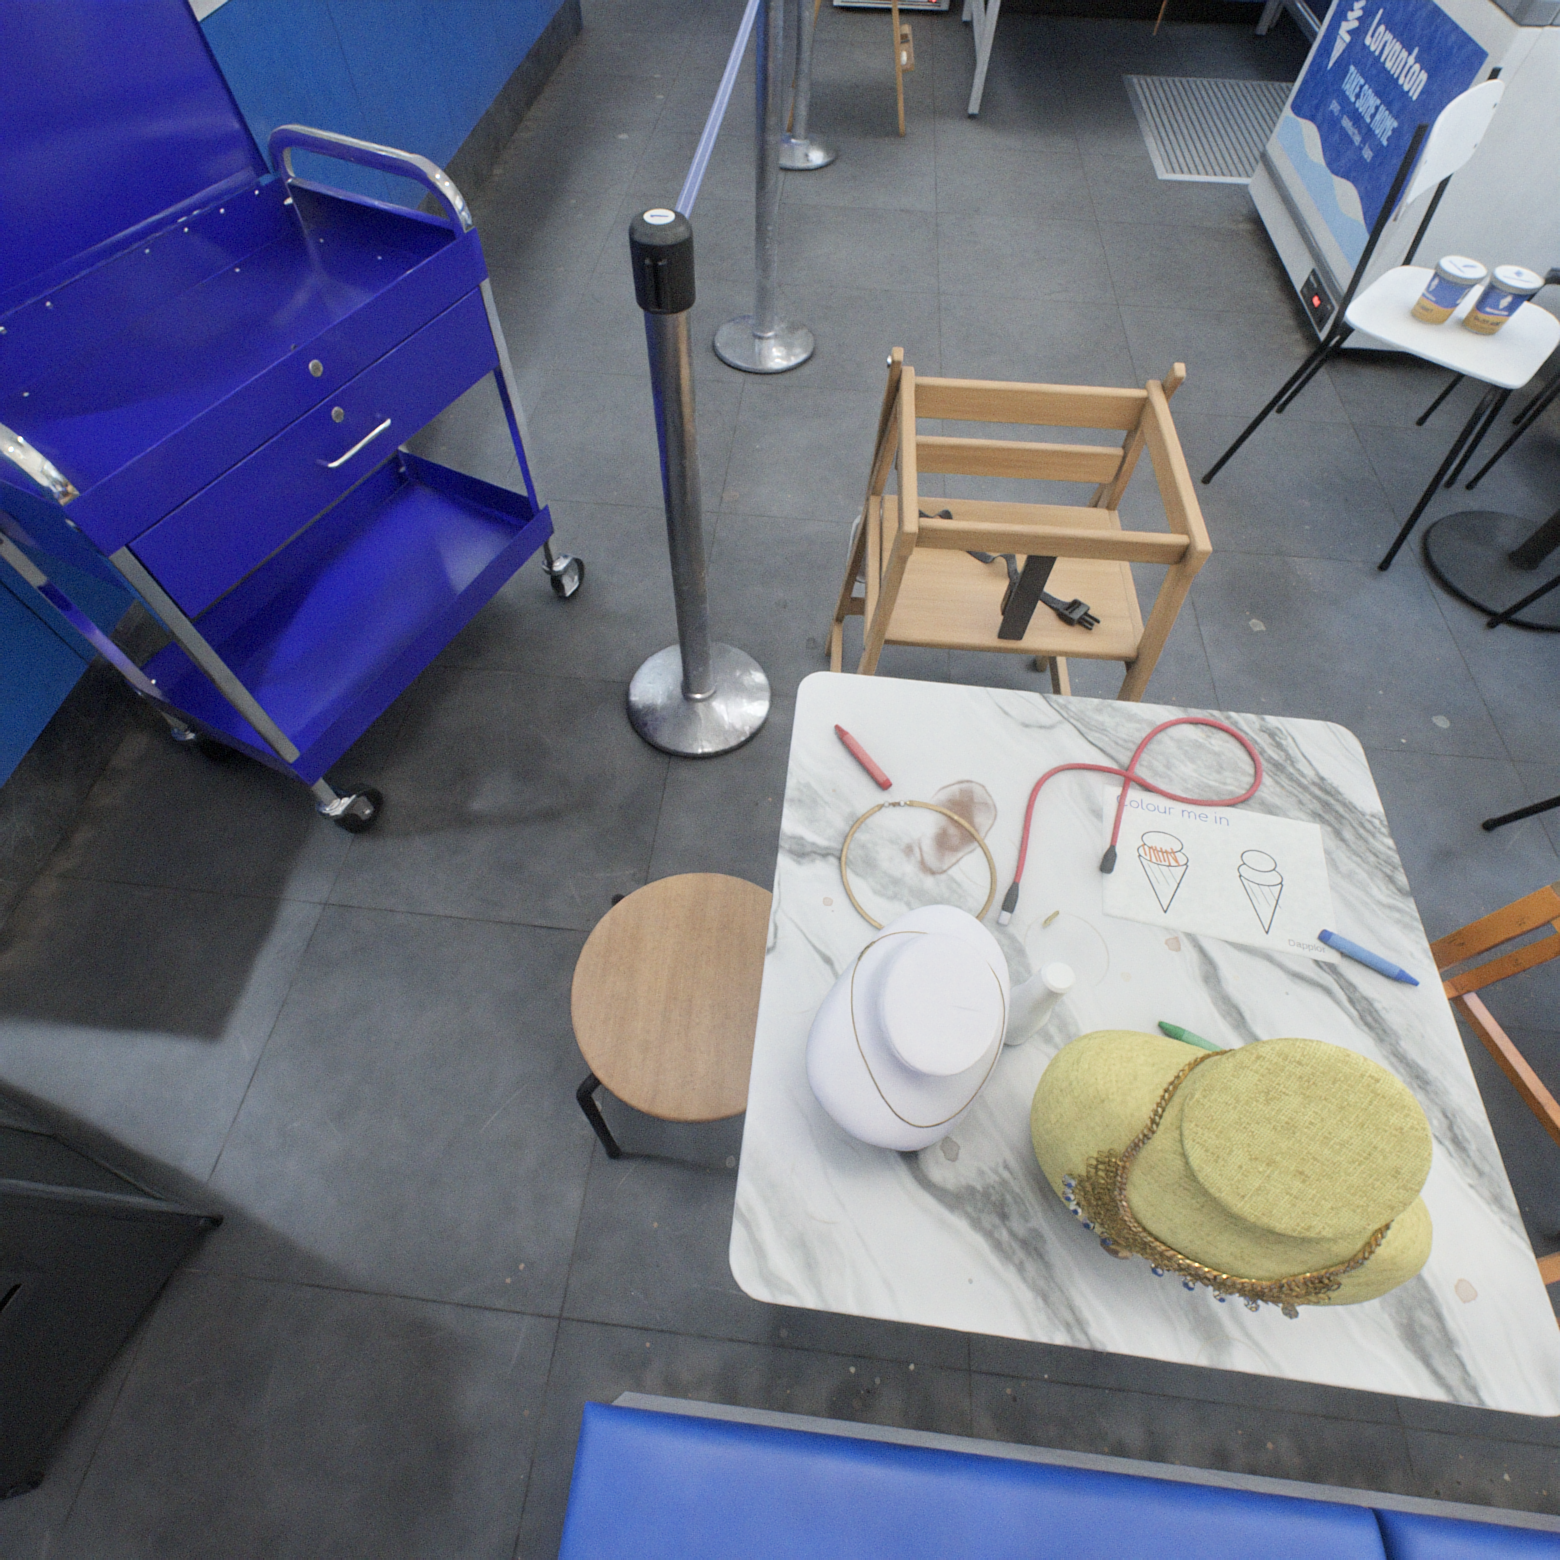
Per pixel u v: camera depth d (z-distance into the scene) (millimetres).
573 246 2912
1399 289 1915
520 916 1530
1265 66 3908
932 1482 741
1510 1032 1429
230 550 1123
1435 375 2516
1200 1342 576
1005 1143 644
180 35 1187
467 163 3039
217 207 1304
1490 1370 568
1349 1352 573
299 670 1585
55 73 1082
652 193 3141
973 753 846
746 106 3602
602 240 2937
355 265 1361
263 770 1701
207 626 1579
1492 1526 743
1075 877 770
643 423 2354
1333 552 2084
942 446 1309
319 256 1377
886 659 1879
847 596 1673
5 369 1143
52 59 1074
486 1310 1196
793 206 3091
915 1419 1132
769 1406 1139
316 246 1395
